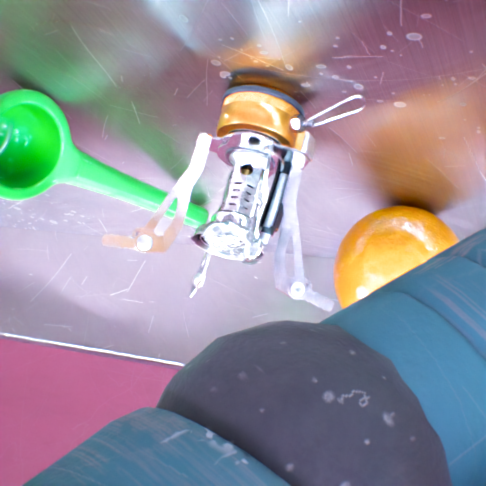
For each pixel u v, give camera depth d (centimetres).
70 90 41.9
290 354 5.2
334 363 5.1
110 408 63.9
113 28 34.9
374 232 43.2
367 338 5.6
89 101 42.6
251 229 33.1
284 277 36.0
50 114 43.2
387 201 46.2
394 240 42.4
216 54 34.9
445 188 42.6
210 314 60.9
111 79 39.6
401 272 41.8
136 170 51.0
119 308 64.3
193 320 61.2
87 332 64.6
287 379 5.0
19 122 44.5
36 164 44.9
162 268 64.2
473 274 6.1
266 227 36.7
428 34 29.9
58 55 38.5
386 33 30.5
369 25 30.2
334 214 50.2
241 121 35.6
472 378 5.5
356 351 5.3
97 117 44.4
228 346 5.5
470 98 33.5
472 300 5.9
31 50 38.6
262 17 31.4
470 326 5.7
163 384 62.8
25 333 67.1
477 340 5.7
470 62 31.0
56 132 44.1
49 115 43.3
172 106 40.9
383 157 40.8
